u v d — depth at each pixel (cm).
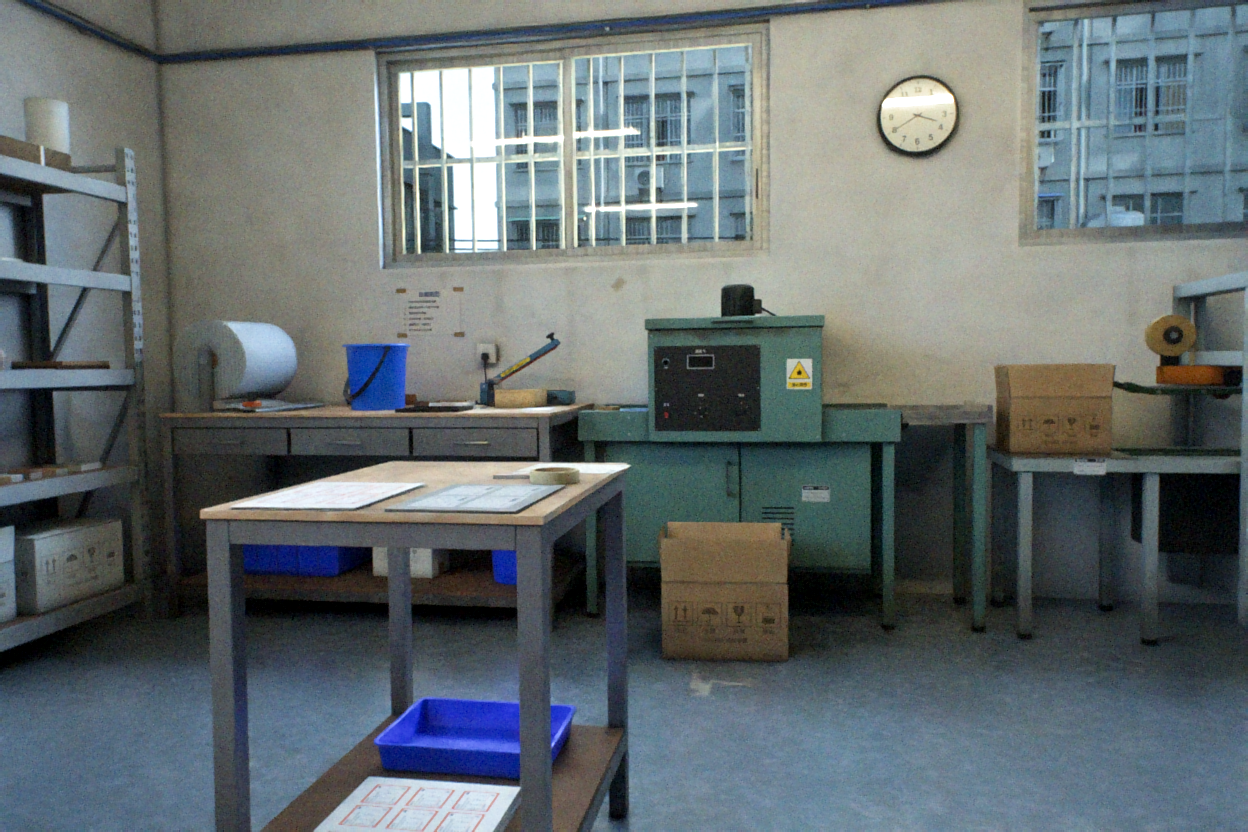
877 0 392.1
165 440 379.9
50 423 387.2
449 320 439.7
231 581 151.3
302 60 446.2
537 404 390.2
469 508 144.6
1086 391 342.1
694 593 318.1
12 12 376.7
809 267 407.6
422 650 334.1
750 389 350.8
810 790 222.4
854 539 354.8
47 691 299.6
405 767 188.1
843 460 353.9
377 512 145.1
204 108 457.1
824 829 204.2
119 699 290.9
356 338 449.2
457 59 441.5
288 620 376.4
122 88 436.0
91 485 350.5
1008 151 390.0
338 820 163.2
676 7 412.0
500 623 367.0
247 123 453.4
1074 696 282.3
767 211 414.5
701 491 364.2
